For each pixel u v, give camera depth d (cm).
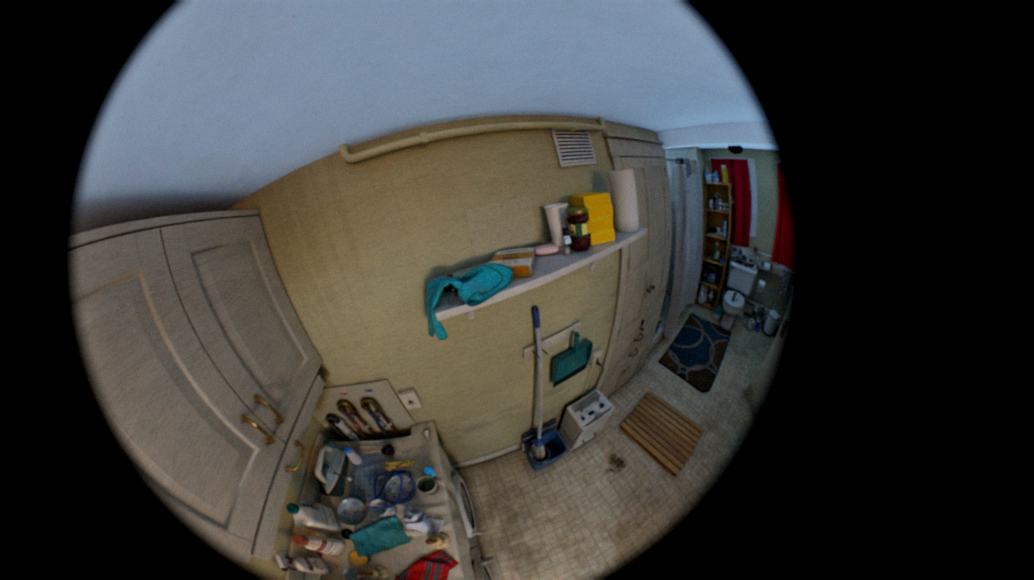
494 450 105.3
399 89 31.9
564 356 79.0
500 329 75.4
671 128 48.2
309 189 56.0
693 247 102.1
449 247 65.6
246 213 47.5
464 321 72.5
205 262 29.2
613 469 50.3
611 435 78.0
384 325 69.3
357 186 57.9
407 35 17.0
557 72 28.1
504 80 33.5
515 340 77.9
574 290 76.4
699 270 104.2
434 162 58.9
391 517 33.6
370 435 85.4
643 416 70.7
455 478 67.7
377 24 13.5
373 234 61.9
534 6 10.3
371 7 10.3
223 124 17.0
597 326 85.1
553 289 74.5
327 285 63.8
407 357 73.6
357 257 62.9
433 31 16.9
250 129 23.2
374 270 64.5
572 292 76.4
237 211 43.2
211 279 30.3
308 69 17.4
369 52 18.8
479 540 39.4
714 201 71.4
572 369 83.1
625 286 79.8
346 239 61.2
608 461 59.2
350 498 40.0
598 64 20.9
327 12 8.9
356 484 49.9
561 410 102.7
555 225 59.5
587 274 75.6
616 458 57.0
